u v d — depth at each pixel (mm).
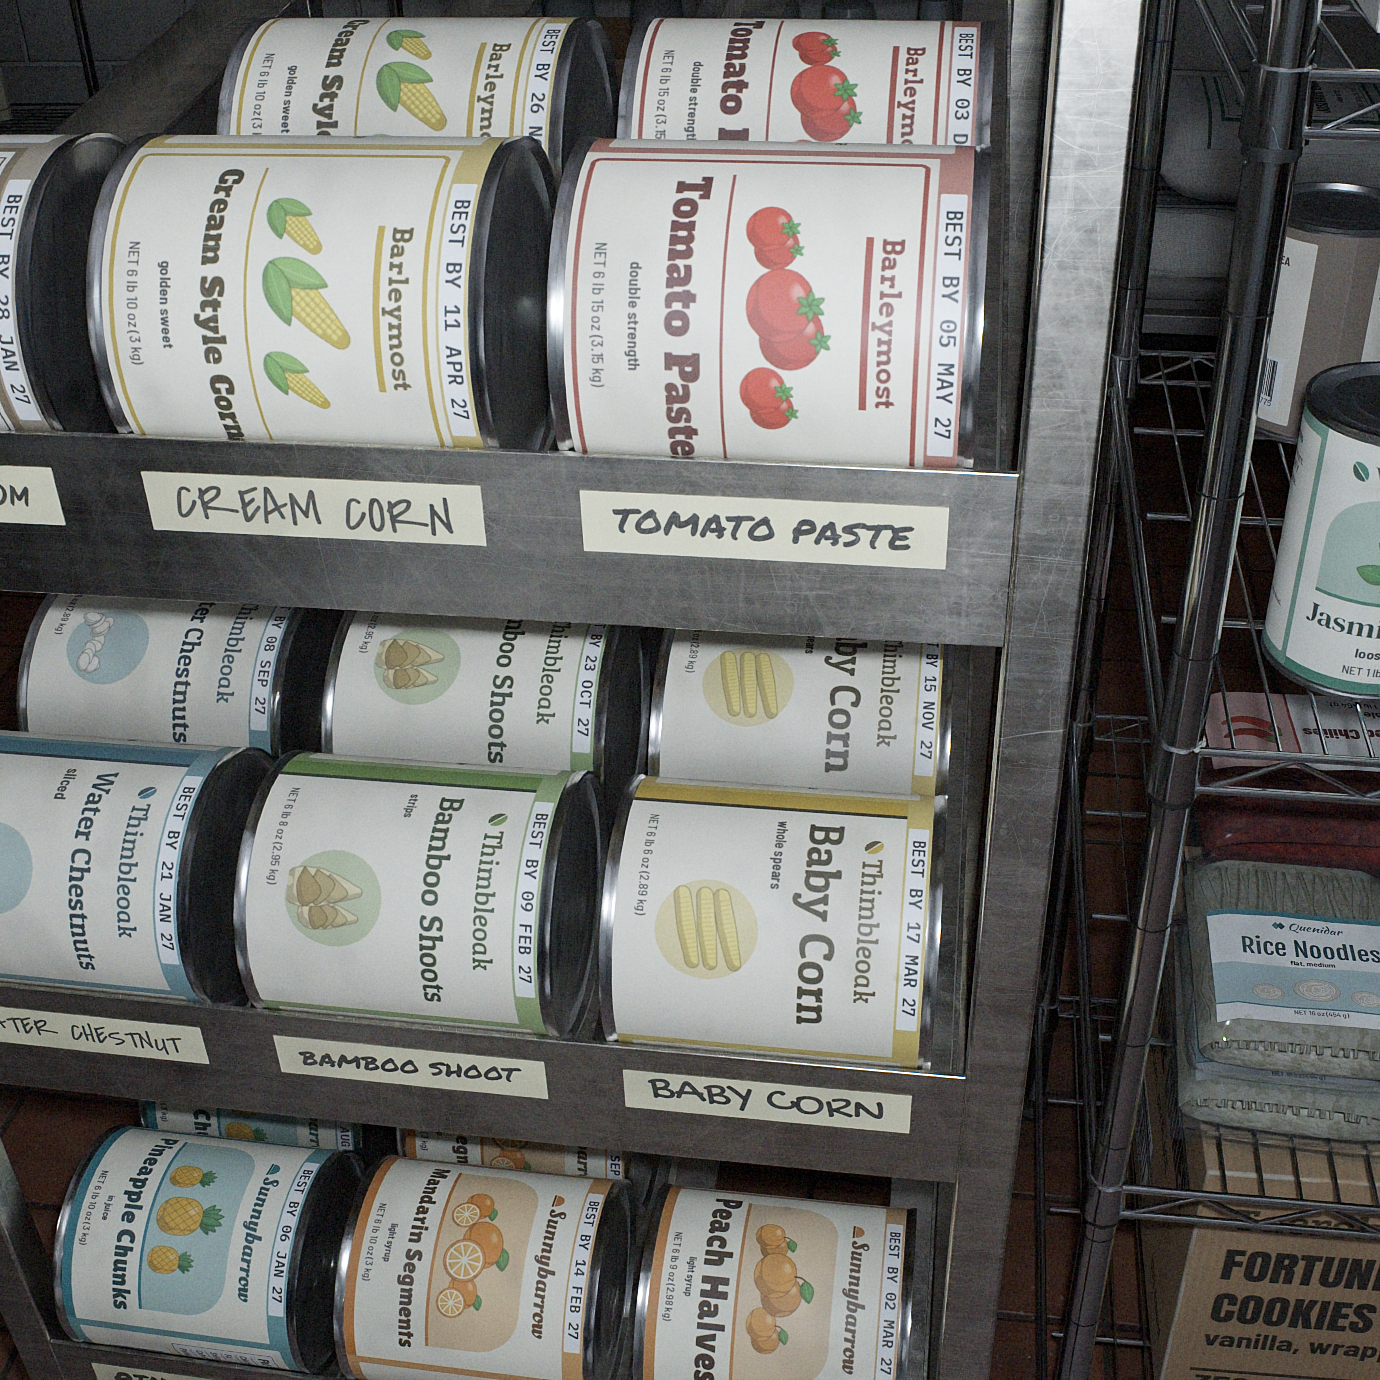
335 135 835
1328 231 1195
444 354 712
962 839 1068
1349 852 1469
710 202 696
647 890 899
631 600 769
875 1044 900
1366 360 1249
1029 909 837
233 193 724
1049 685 763
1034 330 672
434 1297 1120
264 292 715
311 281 712
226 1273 1139
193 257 719
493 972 913
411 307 707
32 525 795
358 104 833
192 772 966
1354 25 3369
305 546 779
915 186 690
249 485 764
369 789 949
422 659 1044
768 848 903
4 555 808
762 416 706
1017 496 712
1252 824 1416
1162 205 3191
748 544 744
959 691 1228
